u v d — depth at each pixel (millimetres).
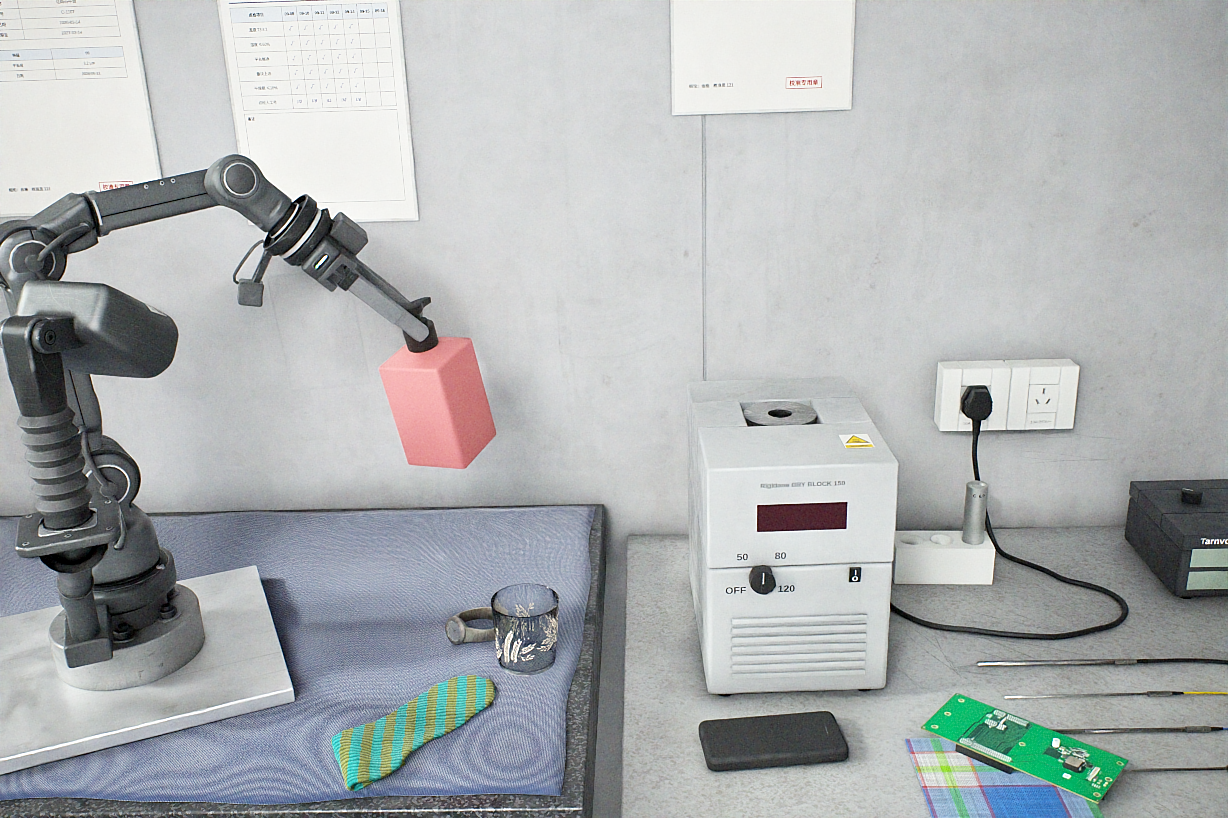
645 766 1143
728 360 1533
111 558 1155
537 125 1434
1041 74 1399
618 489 1601
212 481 1612
